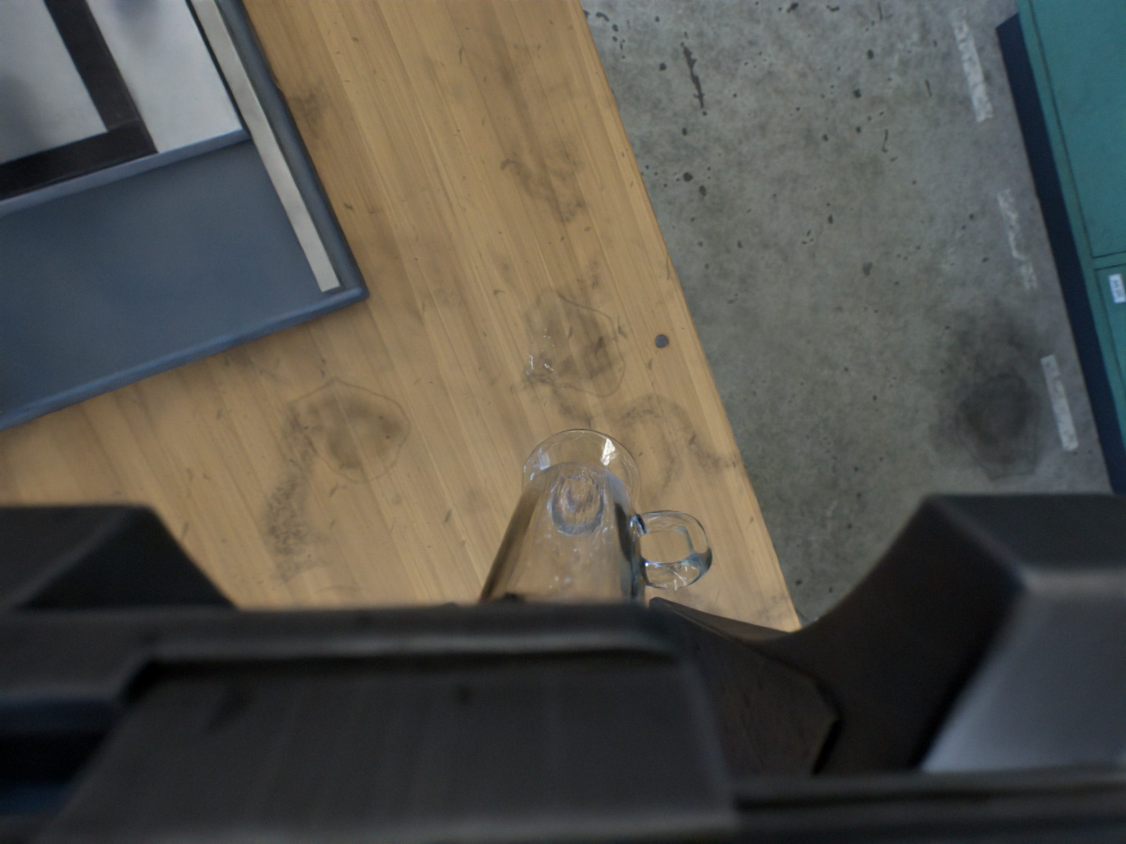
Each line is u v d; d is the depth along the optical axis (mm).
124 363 297
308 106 325
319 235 300
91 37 268
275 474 338
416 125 336
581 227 358
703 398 382
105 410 319
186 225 297
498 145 345
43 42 268
